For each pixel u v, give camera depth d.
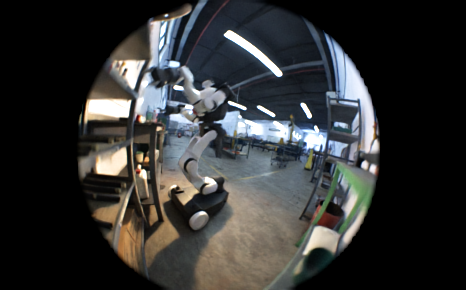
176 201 0.895
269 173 2.798
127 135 0.419
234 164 3.242
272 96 6.576
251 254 0.534
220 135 1.057
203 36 2.070
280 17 0.841
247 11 0.926
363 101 0.309
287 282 0.133
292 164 4.726
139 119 0.563
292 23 0.883
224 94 0.684
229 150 4.260
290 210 1.141
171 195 0.991
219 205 1.021
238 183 1.922
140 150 1.859
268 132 15.202
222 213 1.043
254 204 1.290
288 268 0.215
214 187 1.085
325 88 3.068
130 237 0.245
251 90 6.512
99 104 0.321
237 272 0.367
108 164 0.593
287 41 1.678
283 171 3.190
